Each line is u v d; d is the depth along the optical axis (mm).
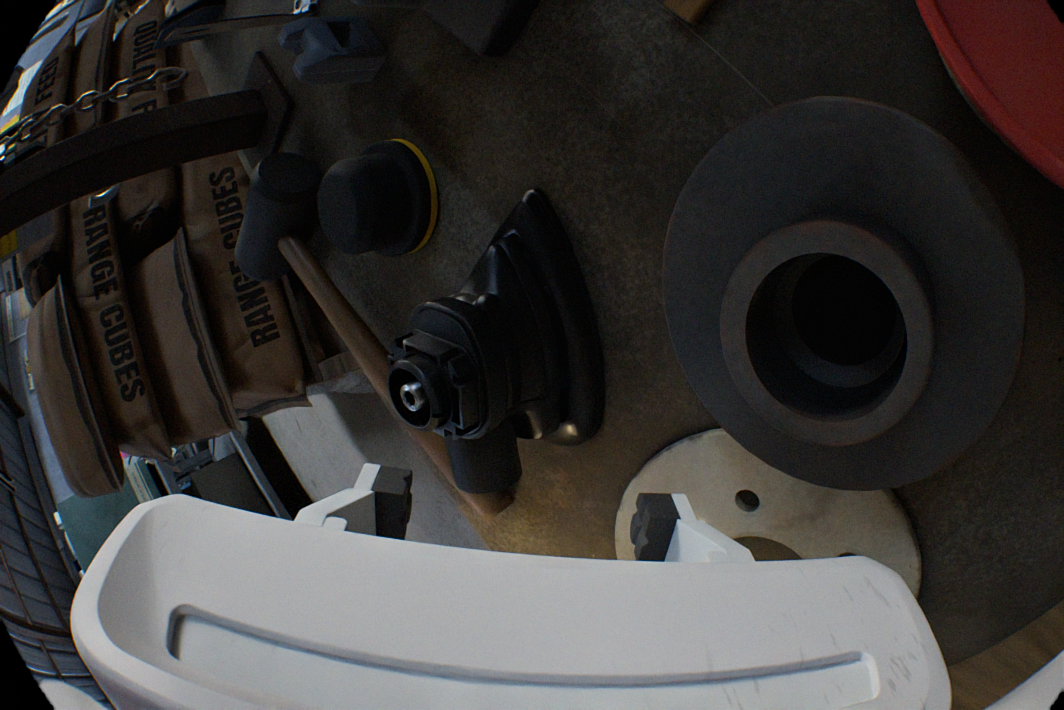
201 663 76
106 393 748
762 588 121
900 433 177
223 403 902
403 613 102
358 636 93
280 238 427
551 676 93
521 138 303
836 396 171
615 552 366
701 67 230
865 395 162
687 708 89
